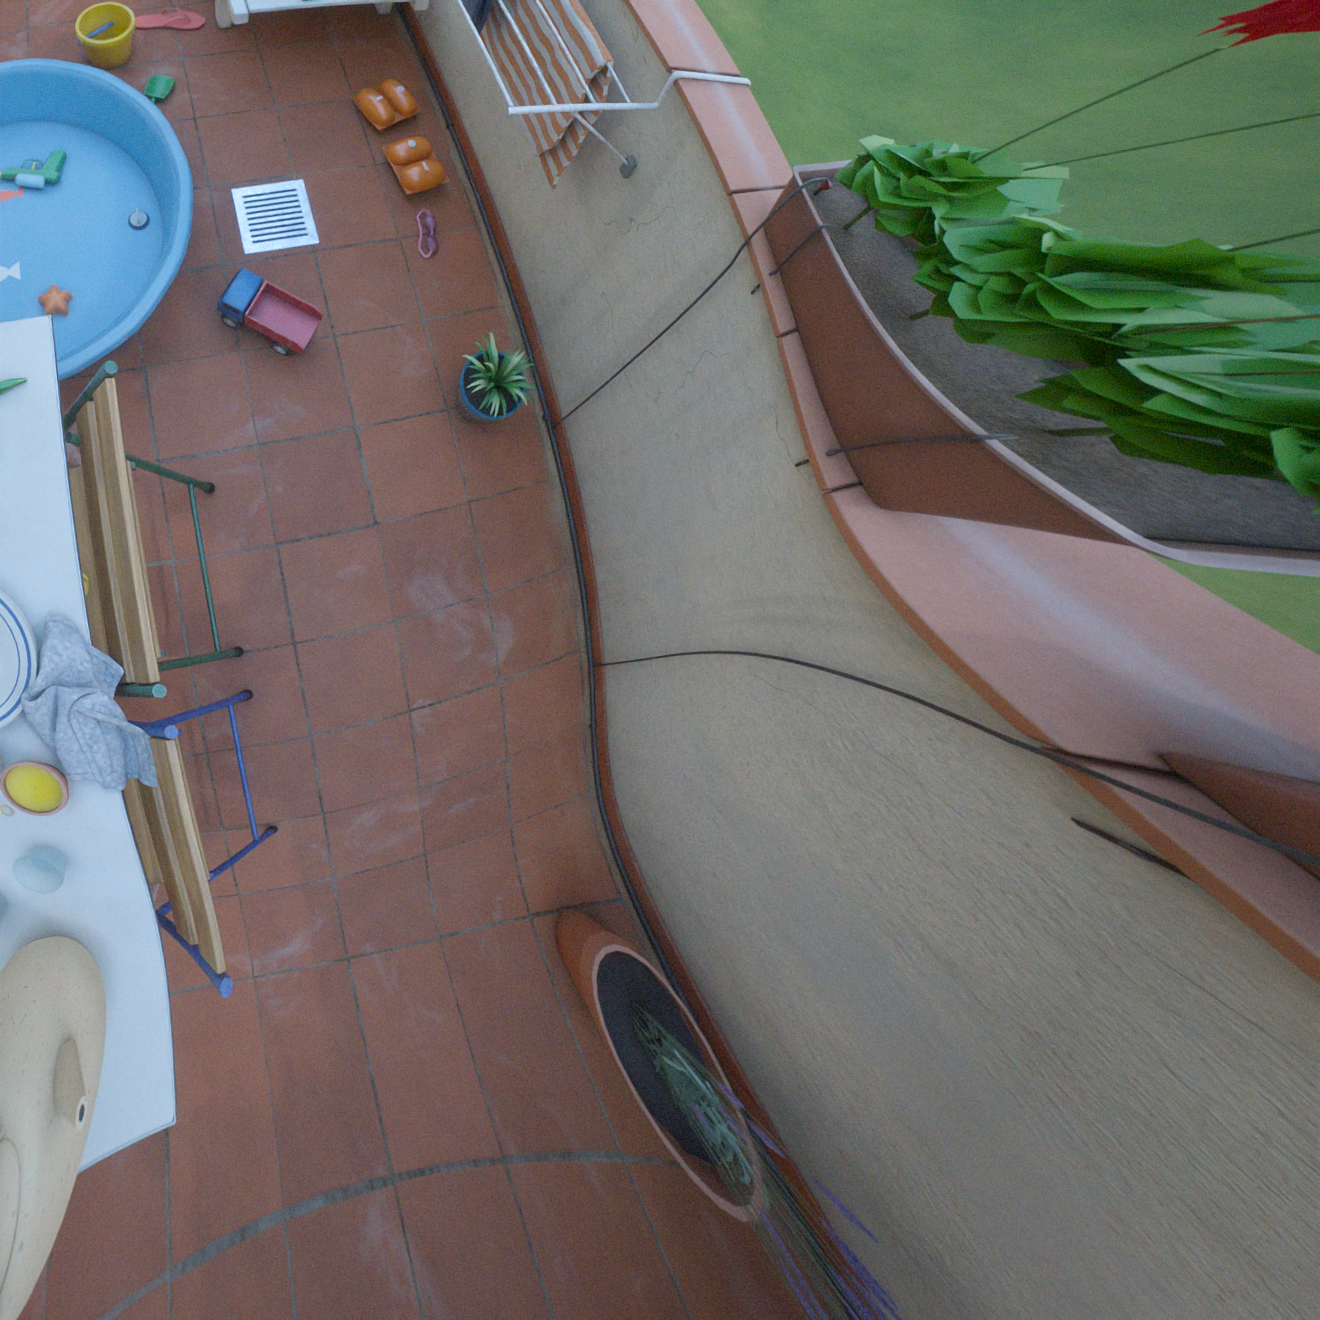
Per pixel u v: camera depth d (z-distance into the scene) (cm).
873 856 83.2
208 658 146.2
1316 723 67.0
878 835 81.6
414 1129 117.3
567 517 174.6
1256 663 68.5
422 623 166.2
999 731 68.7
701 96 103.3
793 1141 113.9
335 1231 114.3
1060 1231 86.1
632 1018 113.5
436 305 199.7
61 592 102.4
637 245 134.8
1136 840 65.7
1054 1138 82.0
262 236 208.7
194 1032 121.2
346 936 127.8
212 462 184.4
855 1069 98.1
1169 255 58.3
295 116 225.4
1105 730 65.1
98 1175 116.2
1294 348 58.5
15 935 76.7
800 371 82.1
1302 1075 66.4
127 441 186.9
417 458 183.2
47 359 116.9
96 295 201.6
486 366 173.9
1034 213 65.6
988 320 62.7
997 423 65.7
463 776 147.1
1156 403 56.8
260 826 144.9
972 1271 97.0
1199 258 57.8
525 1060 120.3
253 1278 113.3
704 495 112.8
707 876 108.9
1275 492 63.6
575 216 159.8
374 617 167.5
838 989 94.9
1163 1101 73.4
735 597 97.2
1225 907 62.8
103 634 125.4
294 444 185.7
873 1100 97.9
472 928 127.4
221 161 219.2
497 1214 115.4
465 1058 120.0
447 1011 122.1
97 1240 114.6
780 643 86.3
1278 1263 73.5
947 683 70.2
